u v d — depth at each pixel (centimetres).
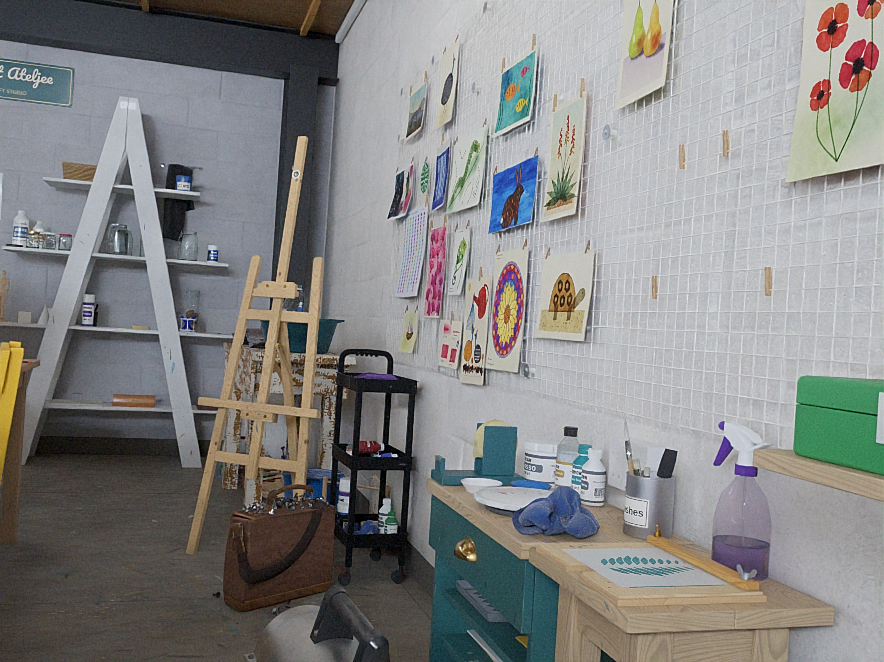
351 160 529.7
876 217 118.3
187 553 352.7
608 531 160.3
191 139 586.6
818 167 127.7
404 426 367.7
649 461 167.6
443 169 323.7
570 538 152.8
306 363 348.2
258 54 587.5
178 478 510.1
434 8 361.1
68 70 564.1
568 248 219.8
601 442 195.9
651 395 171.9
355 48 541.6
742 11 154.8
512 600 152.6
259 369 410.0
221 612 286.1
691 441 162.2
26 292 560.1
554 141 225.3
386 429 360.0
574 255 209.4
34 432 523.0
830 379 89.1
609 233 198.5
